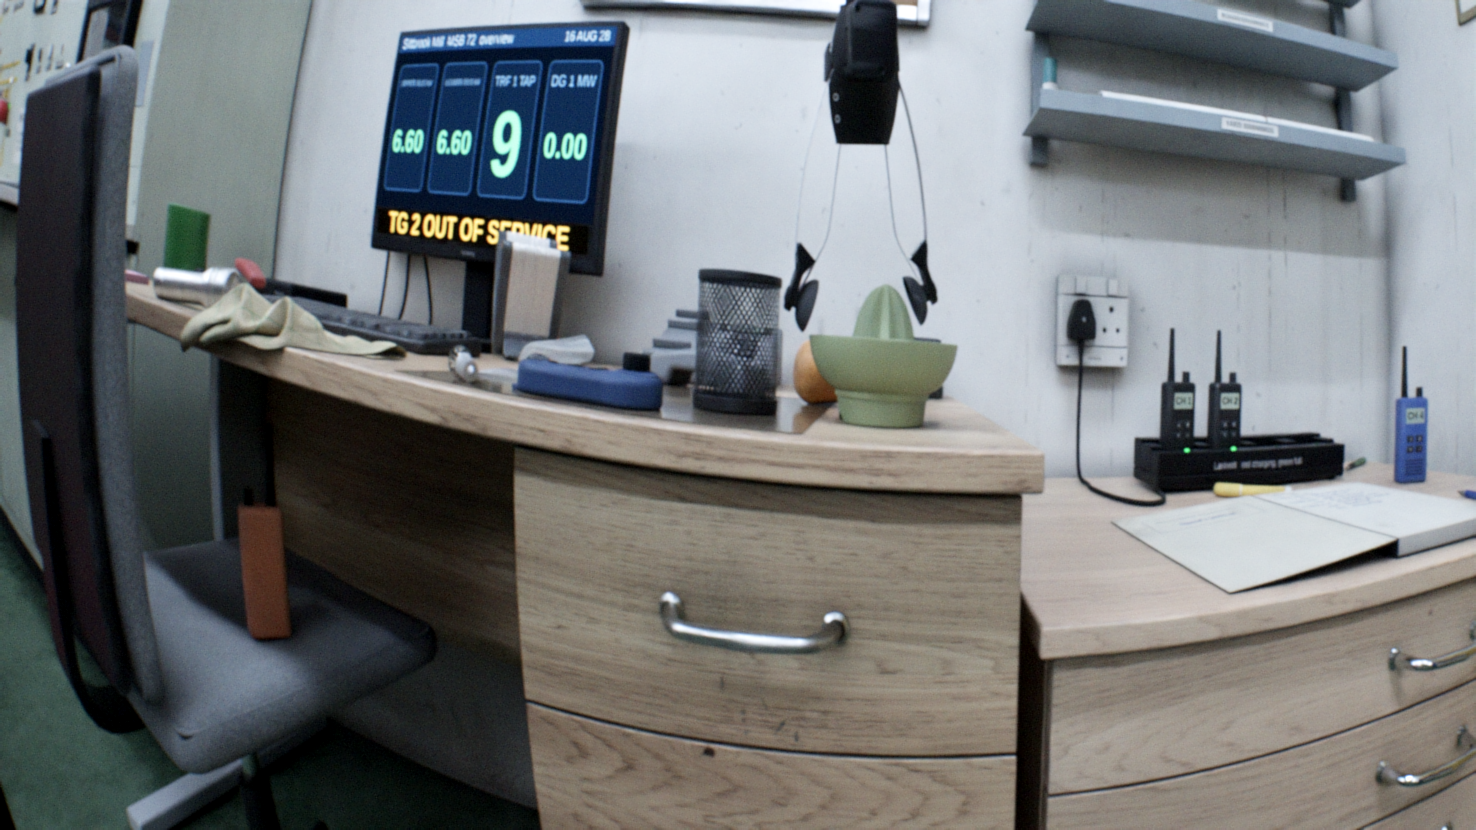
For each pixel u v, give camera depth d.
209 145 0.637
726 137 1.136
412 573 0.765
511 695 0.919
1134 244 1.269
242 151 0.742
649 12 1.127
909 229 1.186
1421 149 1.294
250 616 0.318
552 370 0.455
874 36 0.548
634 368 0.483
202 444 0.596
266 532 0.356
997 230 1.219
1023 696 0.579
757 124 1.150
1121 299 1.208
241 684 0.261
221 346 0.317
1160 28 1.209
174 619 0.234
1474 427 1.094
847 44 0.554
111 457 0.148
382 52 0.983
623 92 1.102
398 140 0.851
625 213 1.082
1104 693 0.498
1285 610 0.524
